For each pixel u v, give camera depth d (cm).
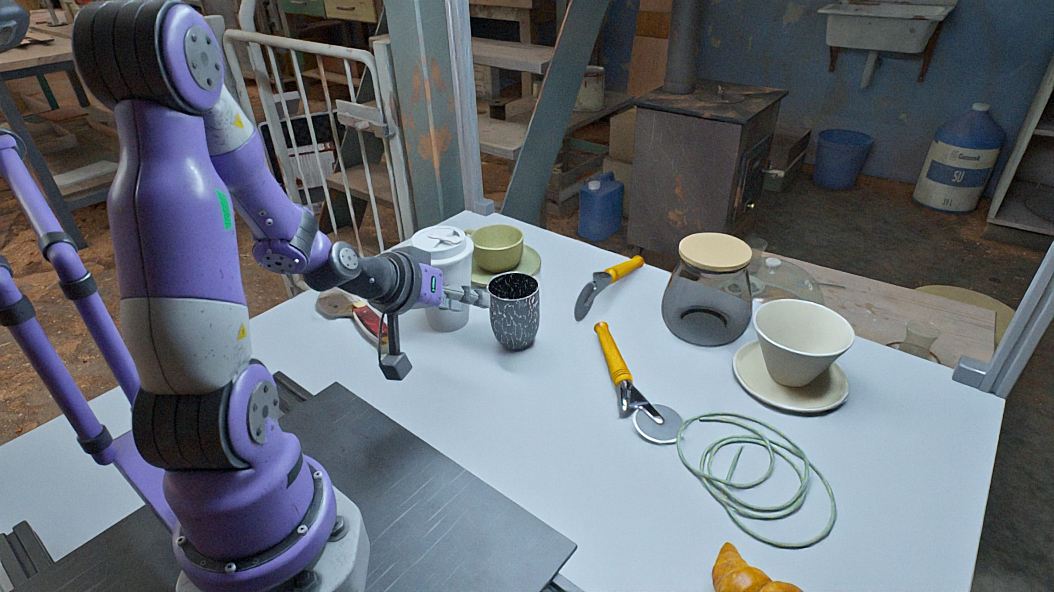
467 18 103.3
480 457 68.1
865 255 240.4
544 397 76.1
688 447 68.5
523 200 182.2
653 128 193.1
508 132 183.9
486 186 310.6
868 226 261.4
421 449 64.5
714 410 73.4
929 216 267.9
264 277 238.7
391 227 273.3
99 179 269.1
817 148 295.8
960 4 256.2
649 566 56.4
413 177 136.1
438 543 54.9
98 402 77.6
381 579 52.1
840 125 307.0
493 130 185.9
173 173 34.6
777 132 315.6
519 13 303.2
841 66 294.5
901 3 265.5
